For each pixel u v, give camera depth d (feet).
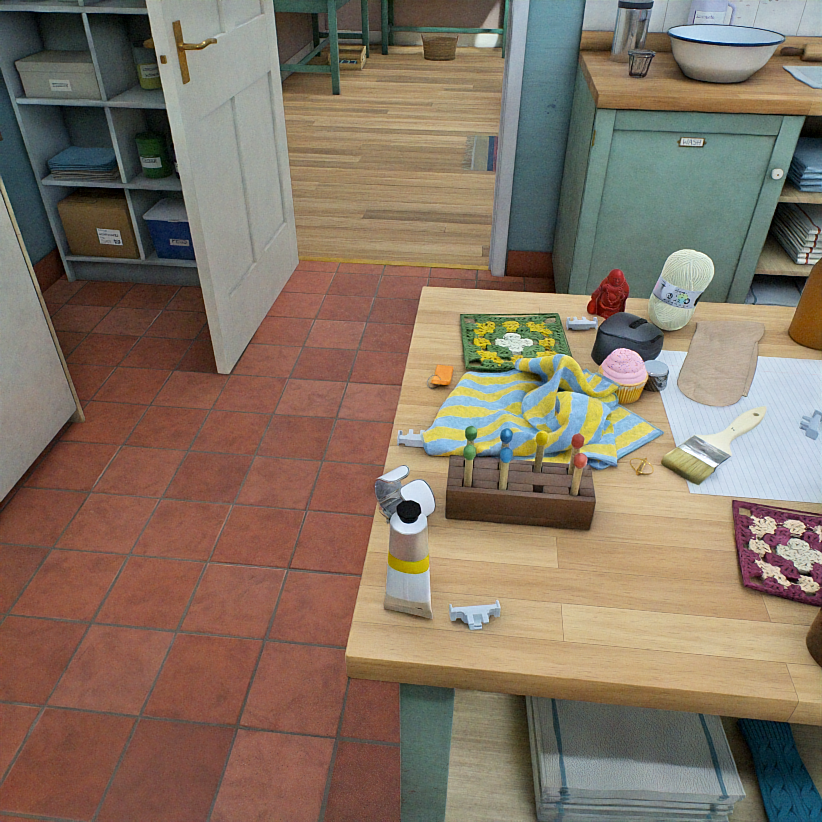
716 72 6.718
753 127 6.546
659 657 1.988
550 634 2.046
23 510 6.257
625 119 6.623
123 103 8.236
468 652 1.996
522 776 3.721
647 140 6.738
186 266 9.444
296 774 4.425
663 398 2.983
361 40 24.260
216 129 7.131
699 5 7.337
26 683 4.910
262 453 6.901
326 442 7.042
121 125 8.605
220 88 7.031
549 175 9.145
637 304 3.654
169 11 5.888
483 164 13.962
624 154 6.838
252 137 8.127
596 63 7.574
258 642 5.186
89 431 7.152
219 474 6.651
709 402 2.950
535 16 8.082
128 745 4.567
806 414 2.900
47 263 9.568
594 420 2.620
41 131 8.871
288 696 4.846
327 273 10.072
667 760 3.421
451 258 10.498
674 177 6.917
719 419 2.869
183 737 4.609
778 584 2.176
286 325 8.887
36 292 6.351
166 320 8.966
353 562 5.802
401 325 8.905
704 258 3.234
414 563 1.908
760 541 2.322
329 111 17.136
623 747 3.466
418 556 1.894
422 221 11.638
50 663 5.036
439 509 2.450
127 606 5.440
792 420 2.867
